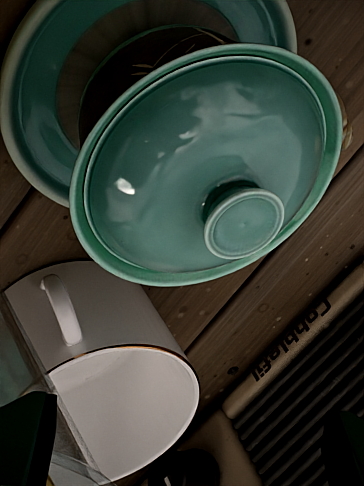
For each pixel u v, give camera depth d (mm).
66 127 361
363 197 459
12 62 330
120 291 405
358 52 400
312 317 487
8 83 334
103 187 304
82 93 337
